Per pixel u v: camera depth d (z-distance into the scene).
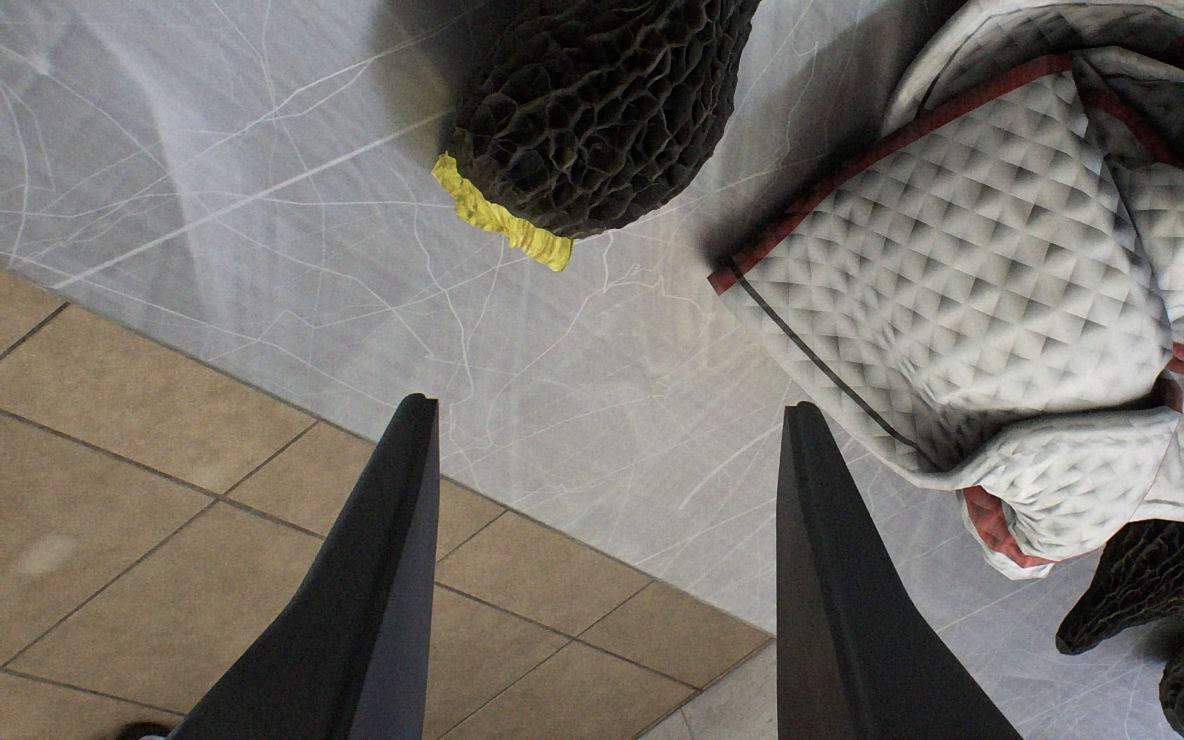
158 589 1.752
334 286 0.263
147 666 1.836
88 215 0.235
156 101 0.226
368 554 0.129
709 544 0.360
